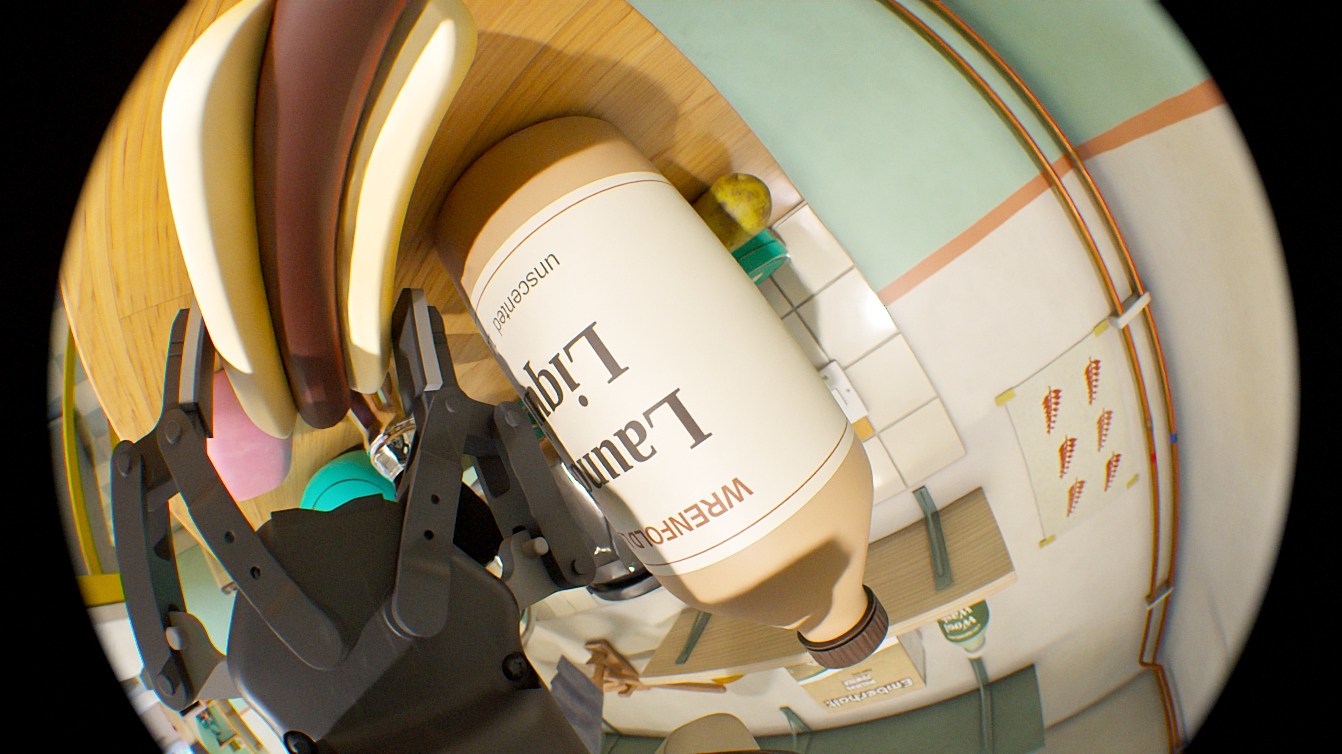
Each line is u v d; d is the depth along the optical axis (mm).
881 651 461
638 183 122
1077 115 220
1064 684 434
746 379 114
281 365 79
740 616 128
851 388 510
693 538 115
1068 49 145
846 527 116
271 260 52
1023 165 332
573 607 927
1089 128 214
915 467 509
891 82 376
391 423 159
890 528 557
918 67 349
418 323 107
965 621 397
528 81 98
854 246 476
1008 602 487
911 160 406
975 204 386
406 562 69
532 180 112
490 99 95
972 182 378
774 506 111
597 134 124
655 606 811
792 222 490
